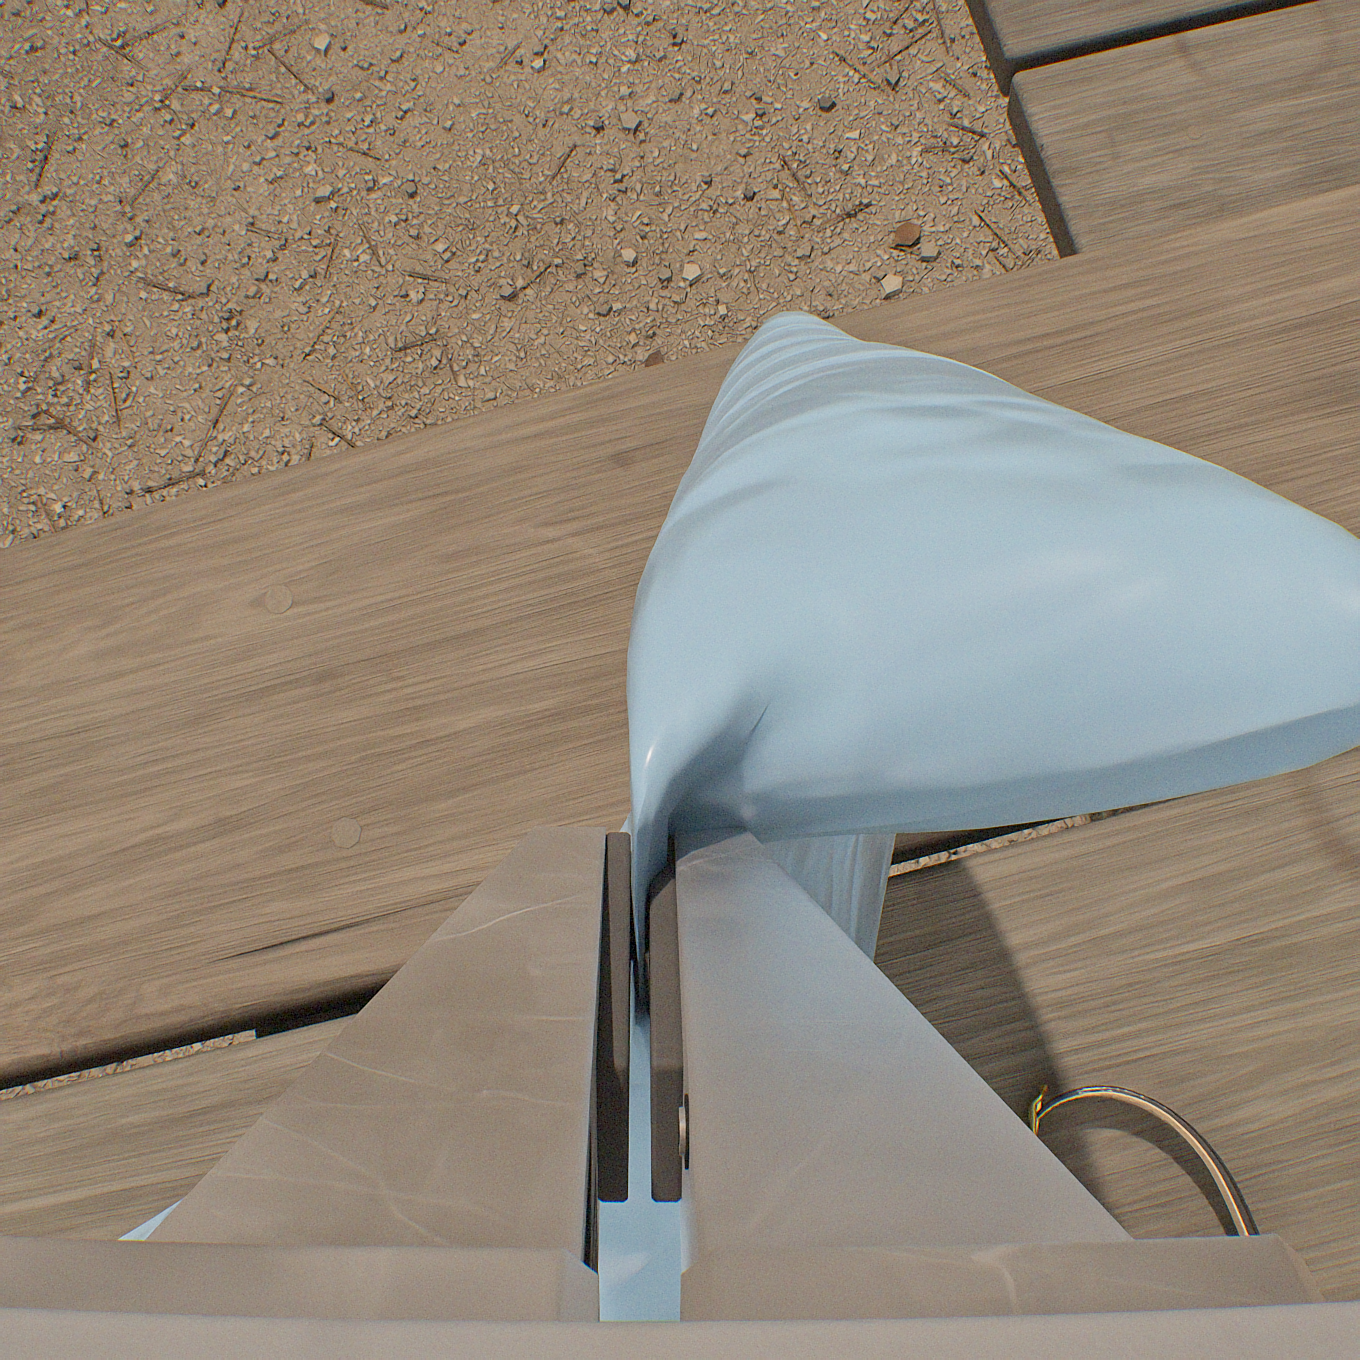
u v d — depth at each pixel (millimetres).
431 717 424
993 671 126
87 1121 405
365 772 422
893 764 126
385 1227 75
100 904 419
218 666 433
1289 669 126
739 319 1270
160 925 416
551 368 1274
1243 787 401
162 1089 405
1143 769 130
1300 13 803
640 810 117
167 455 1286
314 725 427
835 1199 78
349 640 432
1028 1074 387
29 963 417
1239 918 392
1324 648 125
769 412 175
